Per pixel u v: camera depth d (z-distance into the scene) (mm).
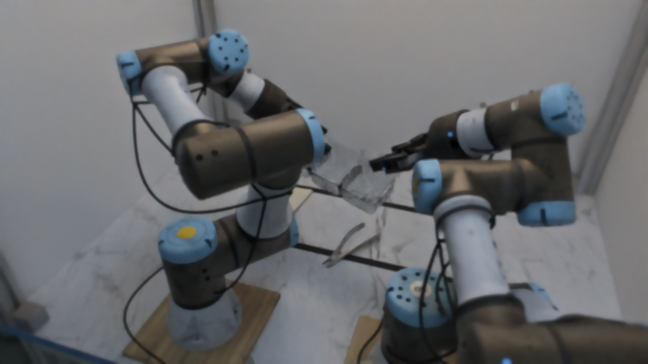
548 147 526
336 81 1246
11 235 828
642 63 958
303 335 812
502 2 1016
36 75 819
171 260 682
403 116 1238
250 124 562
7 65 765
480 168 525
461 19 1061
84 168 961
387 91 1214
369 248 995
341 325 829
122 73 639
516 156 549
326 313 851
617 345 378
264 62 1286
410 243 1008
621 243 912
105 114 990
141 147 1121
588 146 1116
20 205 834
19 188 826
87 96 935
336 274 932
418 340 603
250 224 709
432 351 495
